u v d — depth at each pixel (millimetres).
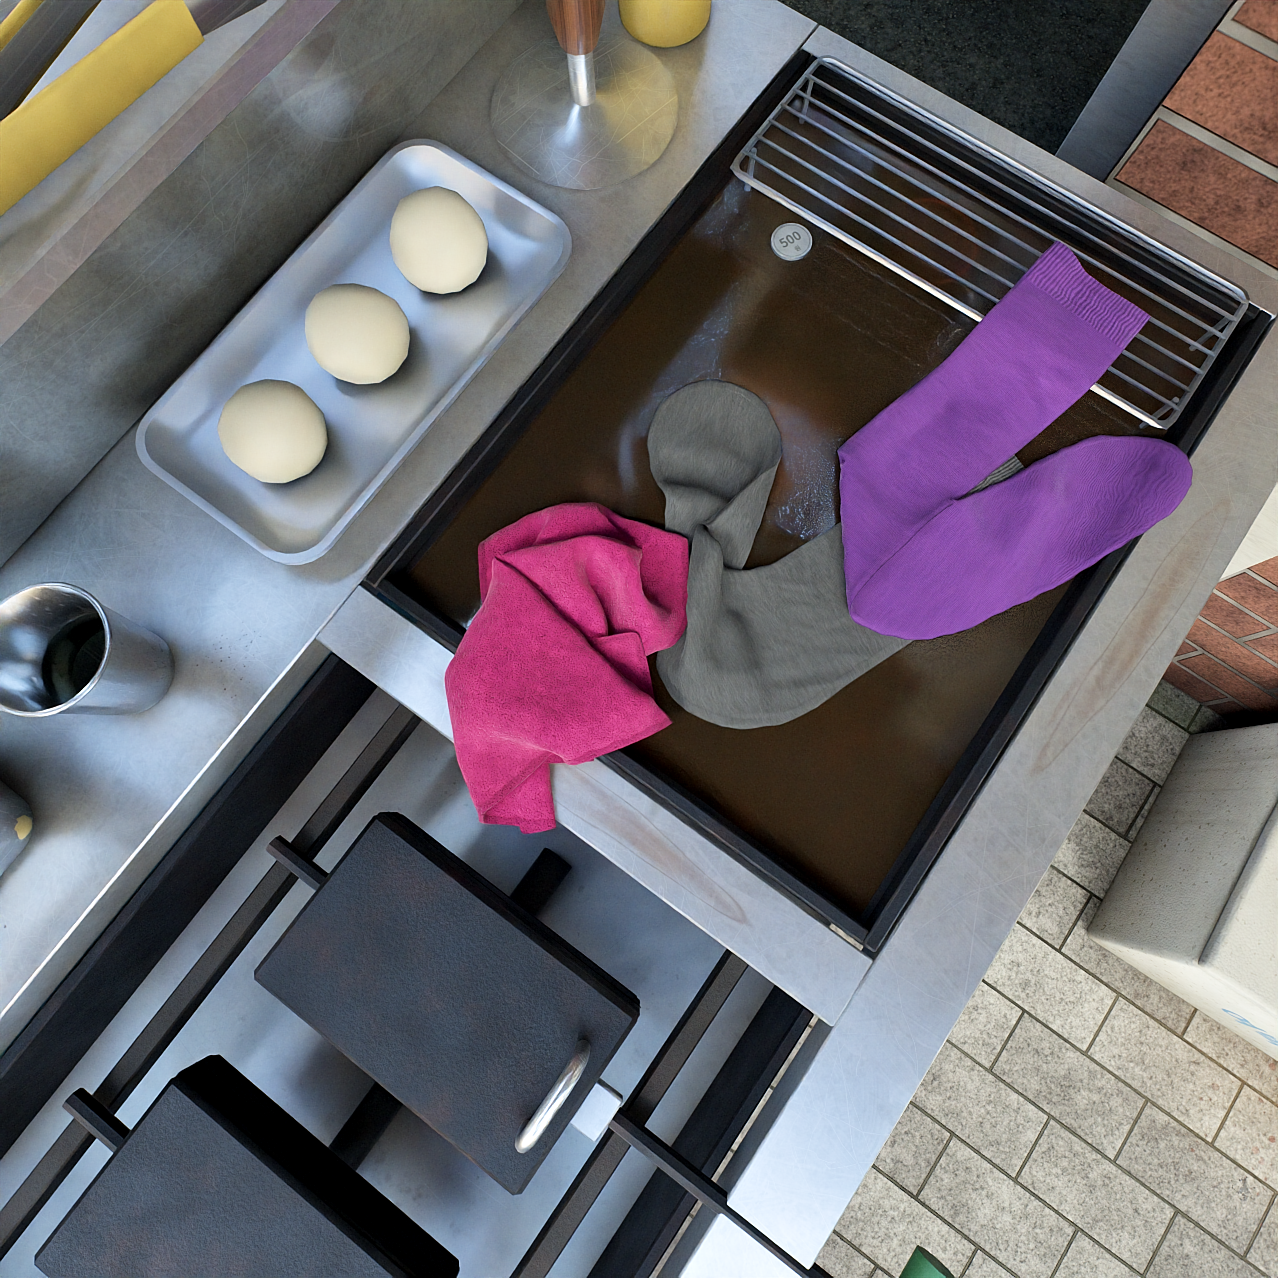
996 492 471
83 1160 490
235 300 484
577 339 483
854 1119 394
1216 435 470
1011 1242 1085
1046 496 463
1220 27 530
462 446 472
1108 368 455
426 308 489
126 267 413
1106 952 1162
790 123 532
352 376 455
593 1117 388
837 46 531
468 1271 476
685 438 479
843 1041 402
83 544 461
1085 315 459
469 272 470
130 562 458
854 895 428
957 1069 1131
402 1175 487
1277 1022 929
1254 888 928
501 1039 387
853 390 490
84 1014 468
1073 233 509
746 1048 477
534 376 477
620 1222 481
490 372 482
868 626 454
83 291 402
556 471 480
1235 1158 1104
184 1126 380
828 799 438
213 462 469
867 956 411
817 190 520
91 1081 500
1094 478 473
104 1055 503
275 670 444
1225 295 485
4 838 400
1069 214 500
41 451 435
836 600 460
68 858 424
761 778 441
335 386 479
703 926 414
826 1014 405
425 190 457
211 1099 389
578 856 526
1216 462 466
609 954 513
